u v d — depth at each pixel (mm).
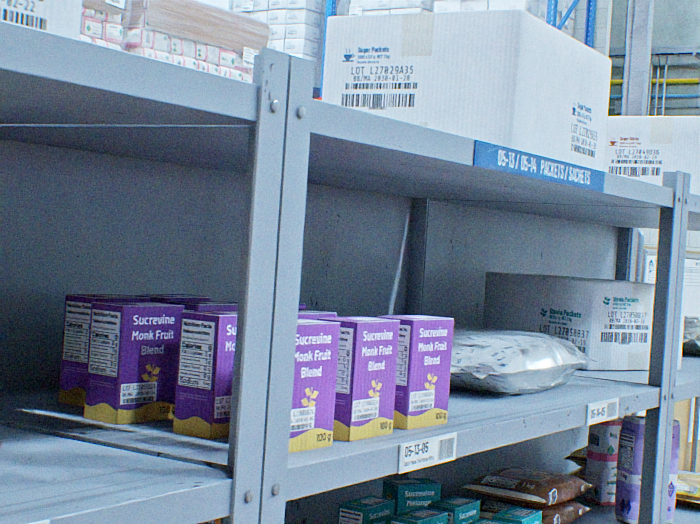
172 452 1067
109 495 878
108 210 1521
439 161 1258
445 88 1613
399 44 1649
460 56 1603
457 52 1605
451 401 1564
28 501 842
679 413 3737
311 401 1125
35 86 820
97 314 1216
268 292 984
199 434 1154
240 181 1749
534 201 2015
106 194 1516
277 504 1015
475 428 1344
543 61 1643
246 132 1067
